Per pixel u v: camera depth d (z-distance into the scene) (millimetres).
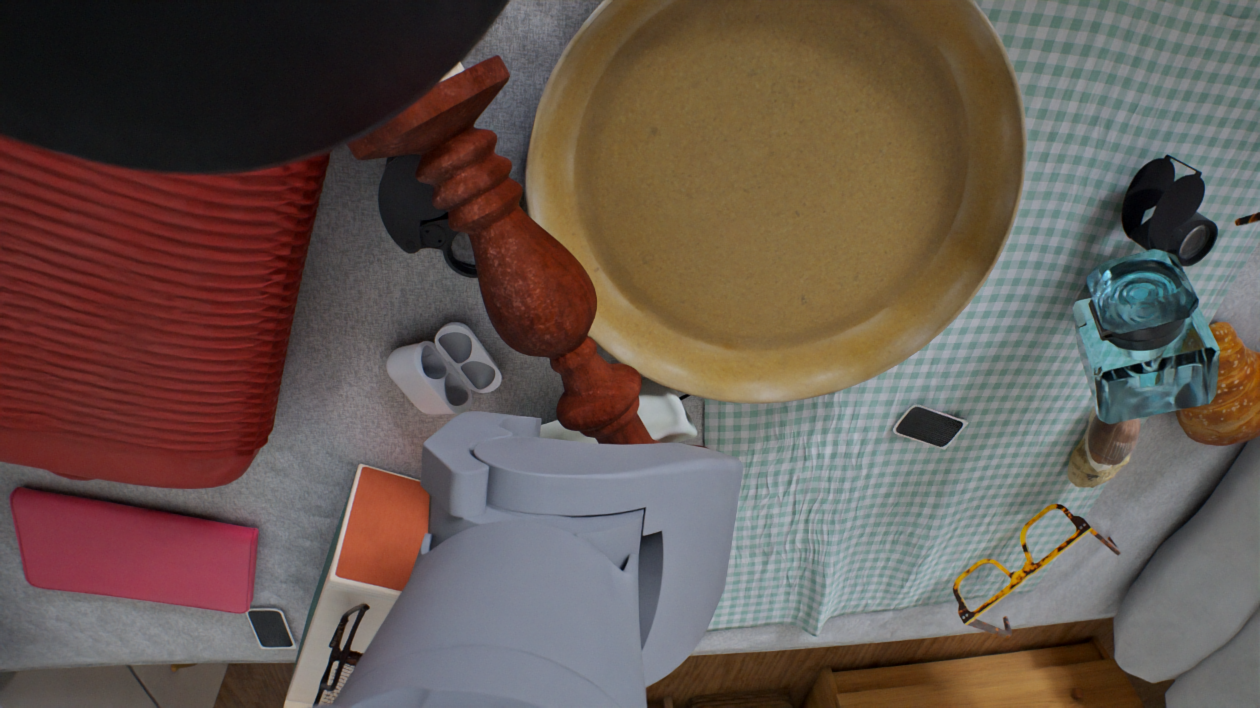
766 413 466
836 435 492
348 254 346
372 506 413
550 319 301
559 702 111
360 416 412
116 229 253
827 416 478
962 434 516
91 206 245
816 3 300
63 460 317
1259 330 511
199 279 275
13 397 290
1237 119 383
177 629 509
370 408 410
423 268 360
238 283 284
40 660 507
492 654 116
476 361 396
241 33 70
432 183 279
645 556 235
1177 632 658
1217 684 616
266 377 329
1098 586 726
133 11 67
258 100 74
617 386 334
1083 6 327
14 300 261
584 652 131
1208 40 348
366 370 392
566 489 198
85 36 67
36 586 437
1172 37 344
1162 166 380
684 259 370
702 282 380
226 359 305
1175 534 673
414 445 434
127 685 768
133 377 295
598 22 279
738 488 286
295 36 71
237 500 436
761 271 379
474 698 105
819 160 345
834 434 491
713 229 362
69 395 293
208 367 304
